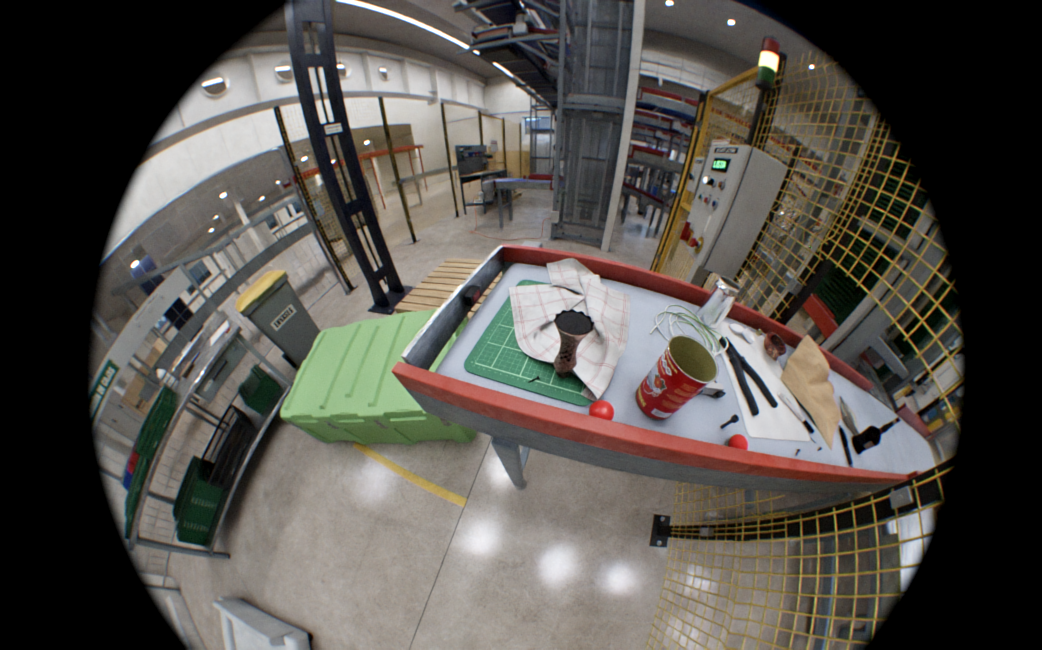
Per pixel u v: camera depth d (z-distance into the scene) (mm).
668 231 1619
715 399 309
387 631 509
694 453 216
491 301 461
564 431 262
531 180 2489
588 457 322
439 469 1091
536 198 5098
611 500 987
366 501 938
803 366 329
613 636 542
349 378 939
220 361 577
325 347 1084
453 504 981
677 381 222
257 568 459
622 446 251
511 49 962
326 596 540
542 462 1127
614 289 497
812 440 228
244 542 523
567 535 892
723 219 438
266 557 540
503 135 4095
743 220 402
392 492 990
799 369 339
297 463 999
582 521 931
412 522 904
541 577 767
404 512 931
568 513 960
